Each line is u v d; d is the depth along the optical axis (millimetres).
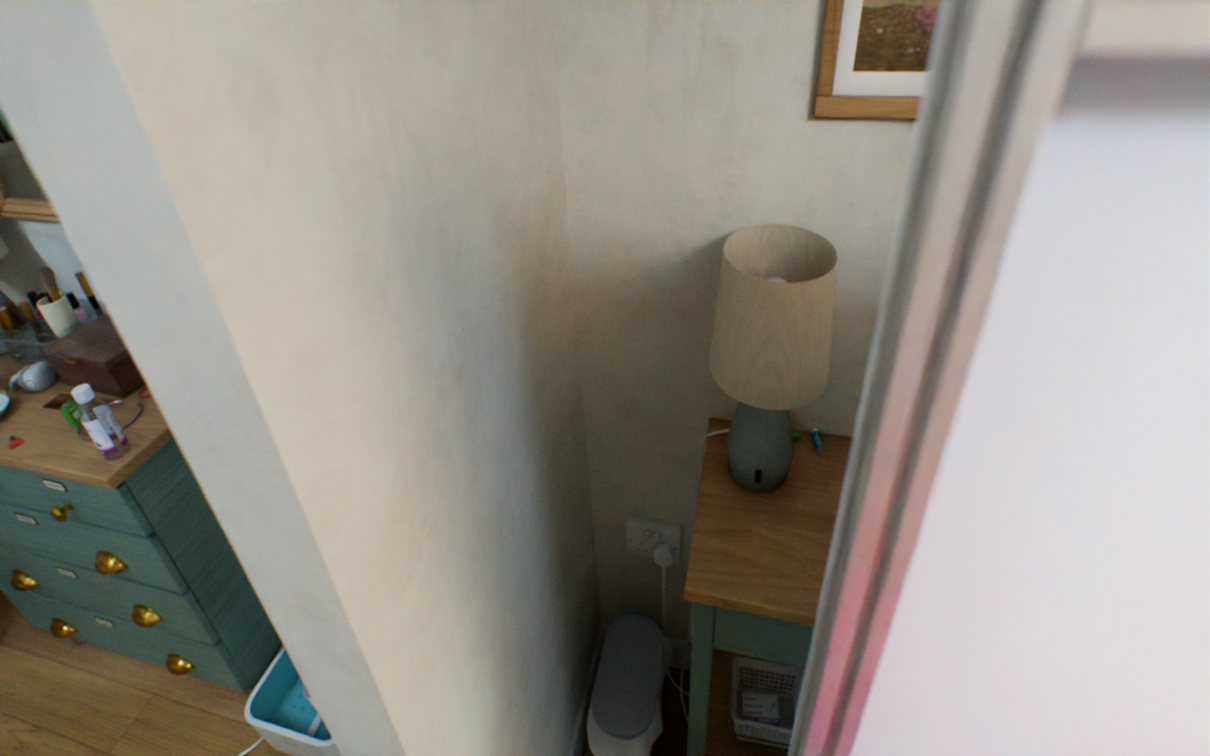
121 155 350
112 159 354
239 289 407
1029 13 218
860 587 370
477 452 809
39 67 335
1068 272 287
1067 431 326
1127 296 285
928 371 297
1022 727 452
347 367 527
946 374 286
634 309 1178
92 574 1454
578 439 1319
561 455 1200
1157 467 323
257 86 408
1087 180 266
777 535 1009
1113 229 273
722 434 1208
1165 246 271
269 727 1486
